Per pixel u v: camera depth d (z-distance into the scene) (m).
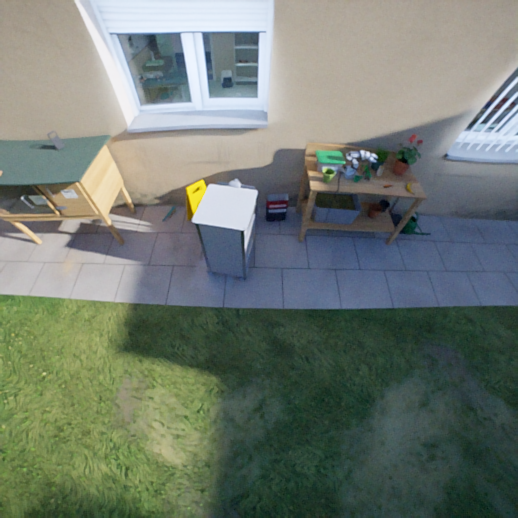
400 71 1.696
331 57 1.650
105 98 1.910
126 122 2.123
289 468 1.688
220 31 1.667
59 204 2.155
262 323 2.349
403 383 2.022
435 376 2.041
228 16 1.591
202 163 2.586
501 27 1.497
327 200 2.604
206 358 2.164
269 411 1.929
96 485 1.596
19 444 1.722
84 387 1.967
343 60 1.662
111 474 1.633
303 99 1.957
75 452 1.699
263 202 3.095
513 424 1.828
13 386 1.941
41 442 1.728
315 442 1.790
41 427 1.781
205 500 1.567
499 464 1.691
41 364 2.052
